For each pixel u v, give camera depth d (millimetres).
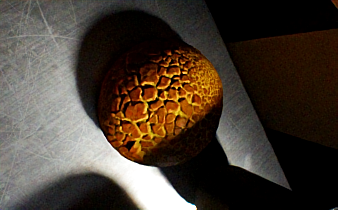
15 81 162
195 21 218
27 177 174
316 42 163
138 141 164
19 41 160
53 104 175
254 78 244
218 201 195
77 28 175
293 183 1929
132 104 156
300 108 217
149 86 157
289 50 186
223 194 195
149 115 156
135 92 156
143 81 156
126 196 212
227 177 209
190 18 215
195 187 246
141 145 166
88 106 186
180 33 213
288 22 200
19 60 162
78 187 192
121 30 189
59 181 185
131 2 189
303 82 195
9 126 165
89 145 191
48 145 177
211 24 226
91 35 180
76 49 176
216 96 180
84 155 190
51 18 166
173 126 160
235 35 250
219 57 235
